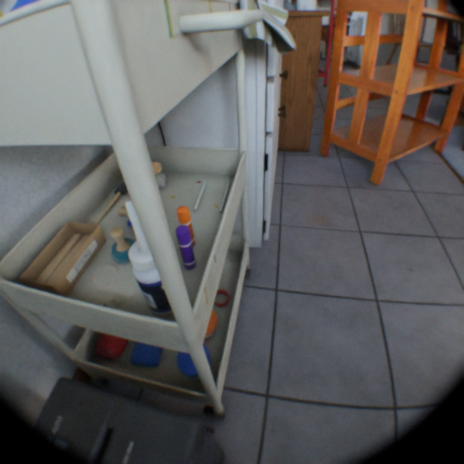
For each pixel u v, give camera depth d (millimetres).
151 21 148
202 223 503
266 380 613
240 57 462
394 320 698
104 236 477
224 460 479
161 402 585
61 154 524
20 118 146
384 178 1266
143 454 226
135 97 140
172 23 175
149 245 190
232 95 587
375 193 1176
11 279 373
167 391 481
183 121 652
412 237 942
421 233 953
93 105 131
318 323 720
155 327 286
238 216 808
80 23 104
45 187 490
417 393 533
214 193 580
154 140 704
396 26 2649
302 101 1369
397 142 1279
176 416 257
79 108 134
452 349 599
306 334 698
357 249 924
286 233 1018
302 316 742
